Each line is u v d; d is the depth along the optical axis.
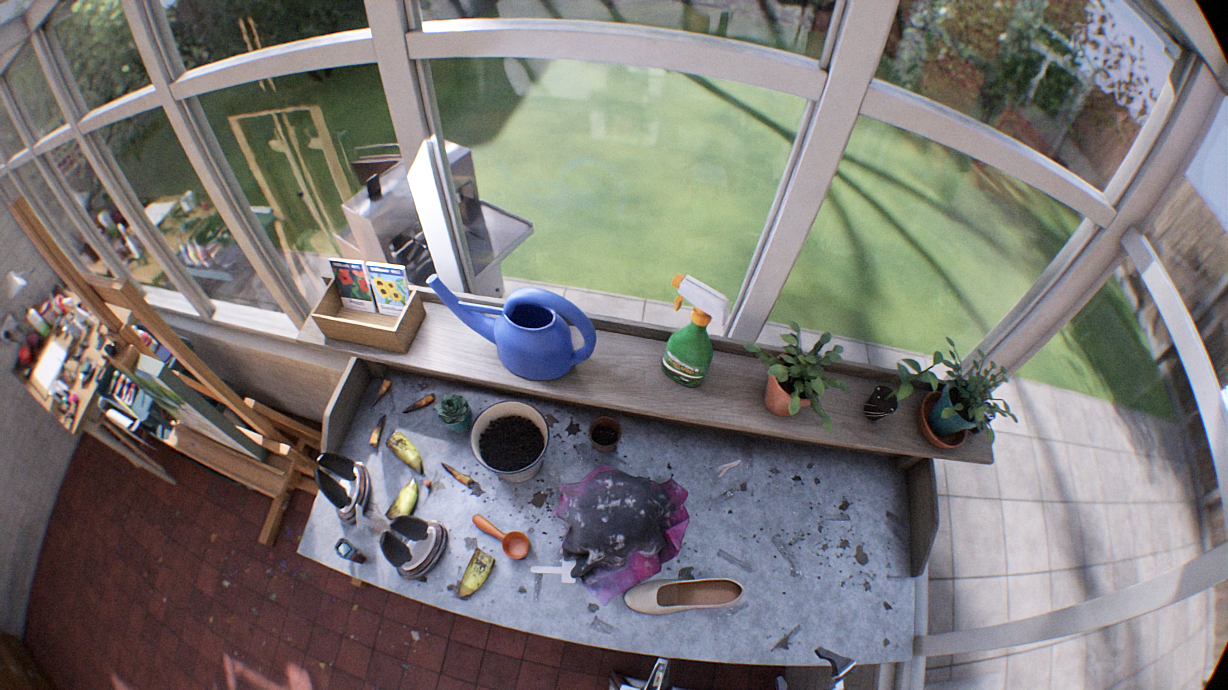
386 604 1.624
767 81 0.507
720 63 0.503
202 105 4.748
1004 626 0.576
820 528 0.990
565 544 0.937
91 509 1.609
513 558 0.955
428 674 1.475
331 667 1.438
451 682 1.465
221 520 1.736
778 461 1.091
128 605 1.367
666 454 1.103
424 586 0.907
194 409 0.851
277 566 1.655
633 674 1.513
